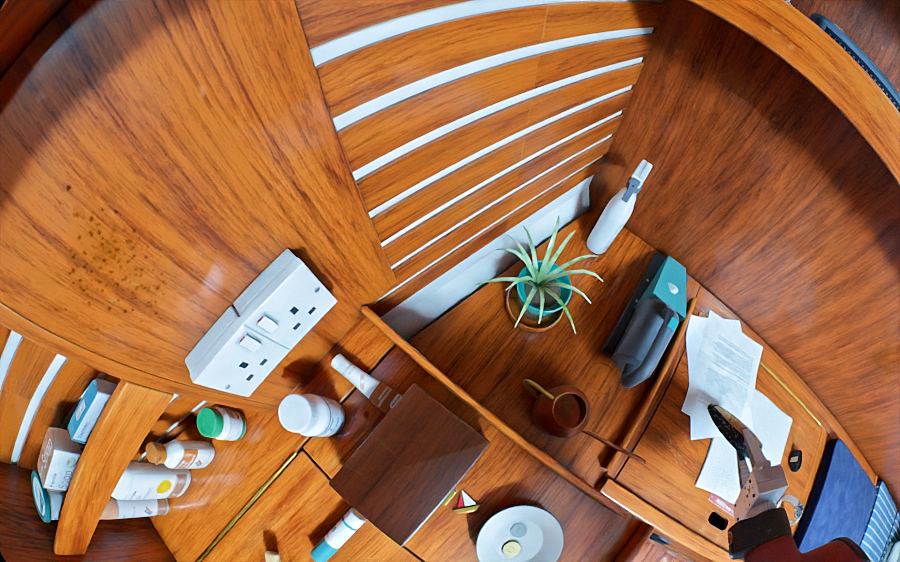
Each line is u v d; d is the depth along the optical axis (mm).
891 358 282
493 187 472
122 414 155
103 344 126
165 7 68
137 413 172
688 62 385
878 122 112
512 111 358
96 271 108
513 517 326
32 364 95
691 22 326
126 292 135
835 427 496
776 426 531
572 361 633
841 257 349
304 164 219
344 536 299
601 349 643
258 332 244
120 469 159
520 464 366
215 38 104
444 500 300
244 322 223
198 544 271
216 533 288
